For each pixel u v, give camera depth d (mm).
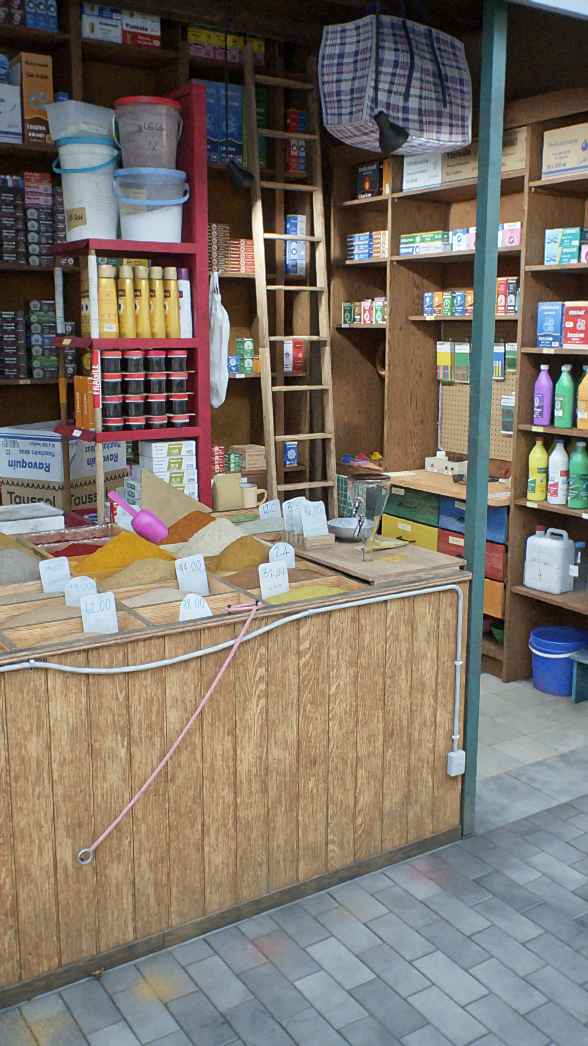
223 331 3566
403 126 3639
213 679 2521
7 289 4713
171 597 2672
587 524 4437
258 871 2703
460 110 3814
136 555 2966
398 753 2918
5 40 4409
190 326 3620
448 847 3075
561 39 4296
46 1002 2365
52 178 4744
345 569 2866
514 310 4484
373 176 5130
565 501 4197
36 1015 2321
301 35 4789
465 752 3075
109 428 3491
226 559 2974
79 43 4410
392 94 3585
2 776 2250
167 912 2559
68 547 3115
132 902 2499
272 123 5065
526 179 4071
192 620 2458
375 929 2655
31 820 2307
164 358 3561
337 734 2777
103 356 3445
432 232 4656
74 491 4210
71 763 2340
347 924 2678
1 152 4446
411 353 5043
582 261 3998
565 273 4253
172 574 2823
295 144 5104
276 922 2691
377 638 2802
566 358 4358
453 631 2961
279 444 5335
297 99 5167
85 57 4685
